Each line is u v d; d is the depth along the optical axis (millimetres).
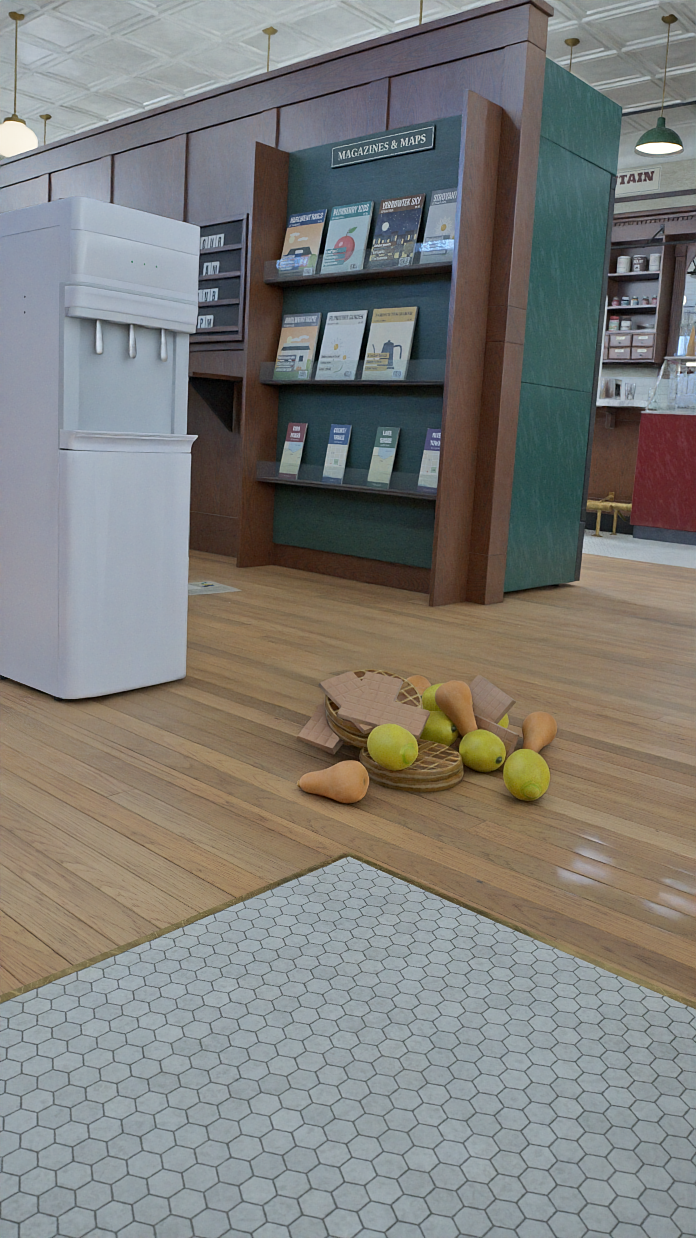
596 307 3714
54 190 4964
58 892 1140
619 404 6286
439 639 2739
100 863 1224
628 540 6168
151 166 4391
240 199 4006
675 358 6263
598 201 3597
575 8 6238
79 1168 709
